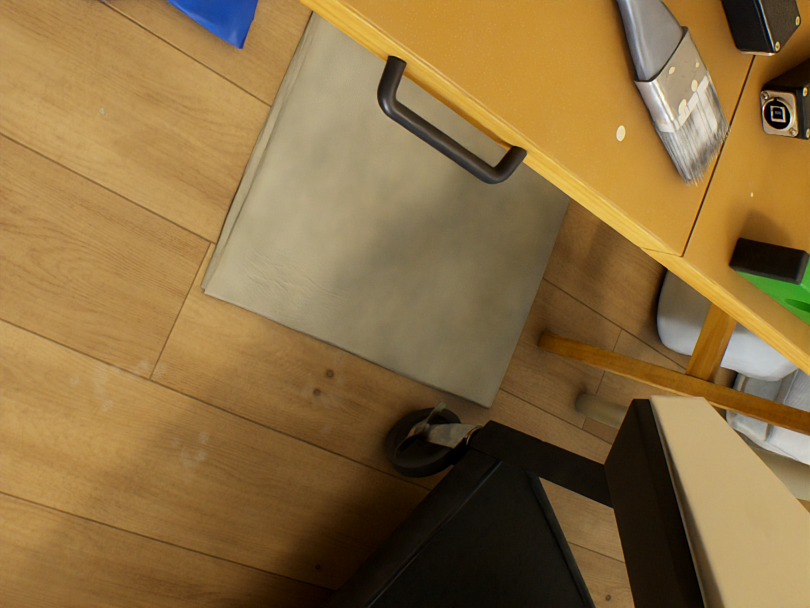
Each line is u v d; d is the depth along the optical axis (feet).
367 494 5.419
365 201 5.131
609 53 2.144
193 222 4.660
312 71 4.859
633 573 0.365
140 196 4.505
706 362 5.188
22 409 4.337
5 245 4.212
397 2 1.829
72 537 4.534
